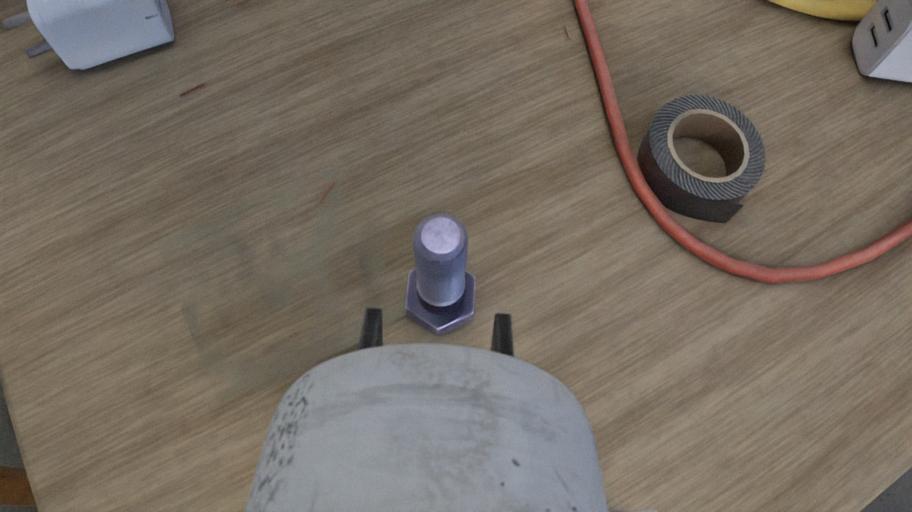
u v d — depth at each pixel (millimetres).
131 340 221
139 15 246
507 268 236
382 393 121
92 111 257
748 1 293
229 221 240
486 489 104
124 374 216
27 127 254
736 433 215
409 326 227
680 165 235
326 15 280
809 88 274
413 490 102
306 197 245
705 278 237
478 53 274
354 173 249
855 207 251
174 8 280
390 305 229
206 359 219
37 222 237
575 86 269
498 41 277
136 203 242
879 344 229
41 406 210
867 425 217
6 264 230
